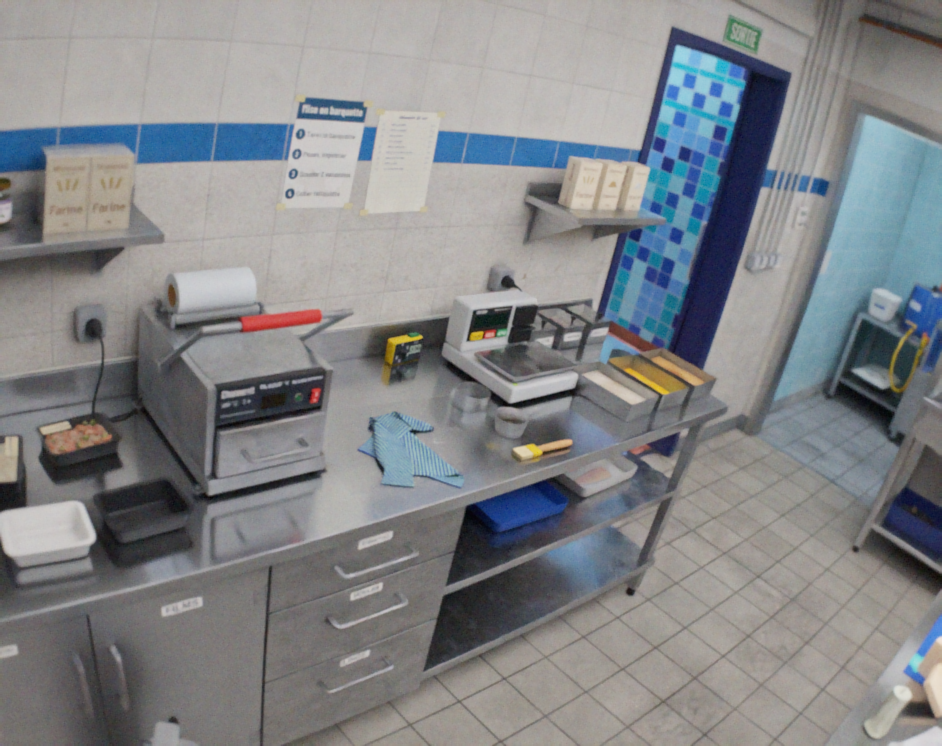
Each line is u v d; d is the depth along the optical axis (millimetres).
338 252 2187
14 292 1597
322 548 1621
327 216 2106
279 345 1765
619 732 2365
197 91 1688
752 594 3177
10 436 1565
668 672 2666
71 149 1446
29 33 1347
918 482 3797
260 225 1980
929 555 3321
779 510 3869
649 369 2671
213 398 1542
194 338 1489
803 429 4866
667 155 5072
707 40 2795
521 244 2662
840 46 3552
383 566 1740
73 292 1706
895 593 3332
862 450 4765
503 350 2441
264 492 1697
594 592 2738
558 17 2289
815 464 4438
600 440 2241
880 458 4711
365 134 2059
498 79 2261
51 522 1394
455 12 2045
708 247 3783
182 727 1610
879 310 5136
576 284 2960
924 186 5171
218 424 1579
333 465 1854
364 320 2365
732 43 2920
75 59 1450
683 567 3279
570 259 2870
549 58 2349
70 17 1393
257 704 1751
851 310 5278
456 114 2225
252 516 1612
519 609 2574
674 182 5068
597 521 2533
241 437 1606
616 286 5566
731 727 2441
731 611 3049
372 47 1938
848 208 4454
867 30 3604
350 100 1976
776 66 3198
